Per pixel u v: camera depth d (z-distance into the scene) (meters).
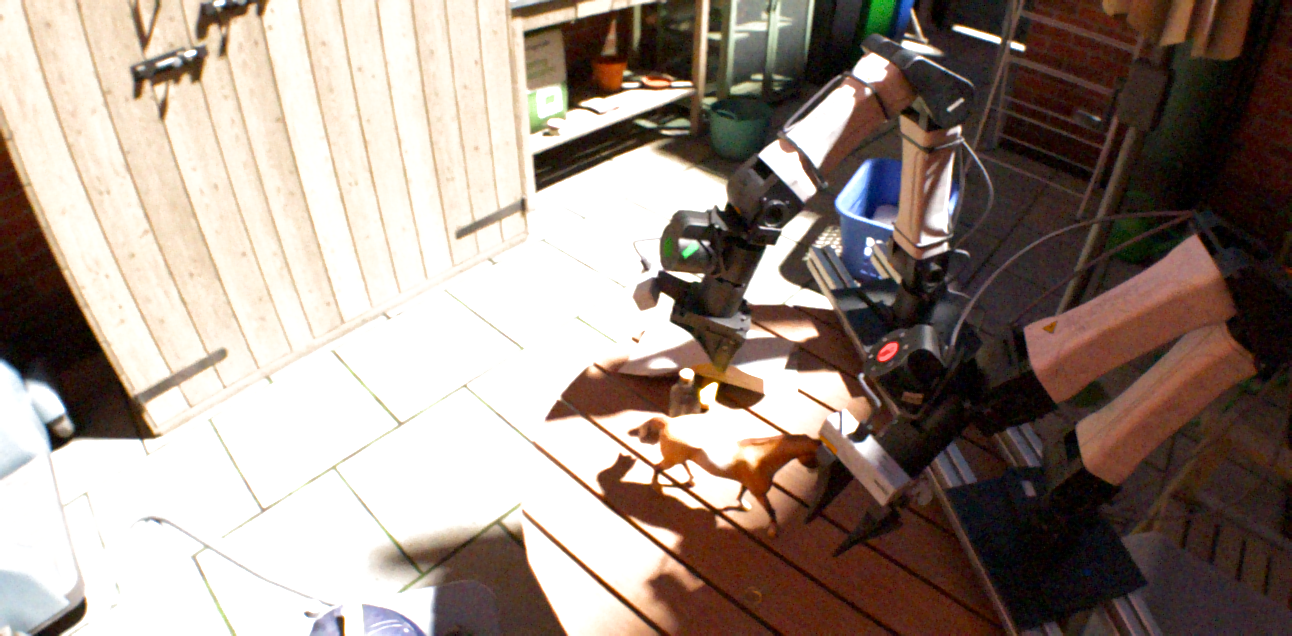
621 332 2.159
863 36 4.236
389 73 1.827
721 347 0.892
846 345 1.030
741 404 0.929
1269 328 0.424
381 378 1.956
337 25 1.635
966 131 3.642
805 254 2.544
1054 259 2.589
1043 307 2.322
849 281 1.095
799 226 2.707
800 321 1.074
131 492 1.537
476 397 1.915
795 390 0.949
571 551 0.737
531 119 2.688
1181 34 0.814
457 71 2.002
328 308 2.016
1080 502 0.598
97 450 1.636
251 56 1.492
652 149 3.249
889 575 0.714
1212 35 0.832
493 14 1.999
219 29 1.394
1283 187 2.472
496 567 1.480
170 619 0.686
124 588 0.612
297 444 1.732
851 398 0.939
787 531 0.764
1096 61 2.907
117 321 1.479
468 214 2.299
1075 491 0.591
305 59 1.611
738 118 3.297
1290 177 2.427
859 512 0.785
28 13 1.013
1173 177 2.589
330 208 1.876
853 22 4.008
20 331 1.717
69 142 1.213
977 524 0.713
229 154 1.562
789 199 0.749
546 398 1.918
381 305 2.178
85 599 1.259
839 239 2.639
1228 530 1.038
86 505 1.478
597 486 0.811
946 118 0.732
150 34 1.264
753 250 0.786
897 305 0.979
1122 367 2.060
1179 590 0.946
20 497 1.276
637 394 0.947
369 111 1.835
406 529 1.545
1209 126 2.393
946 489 0.754
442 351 2.062
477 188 2.278
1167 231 2.487
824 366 0.991
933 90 0.703
